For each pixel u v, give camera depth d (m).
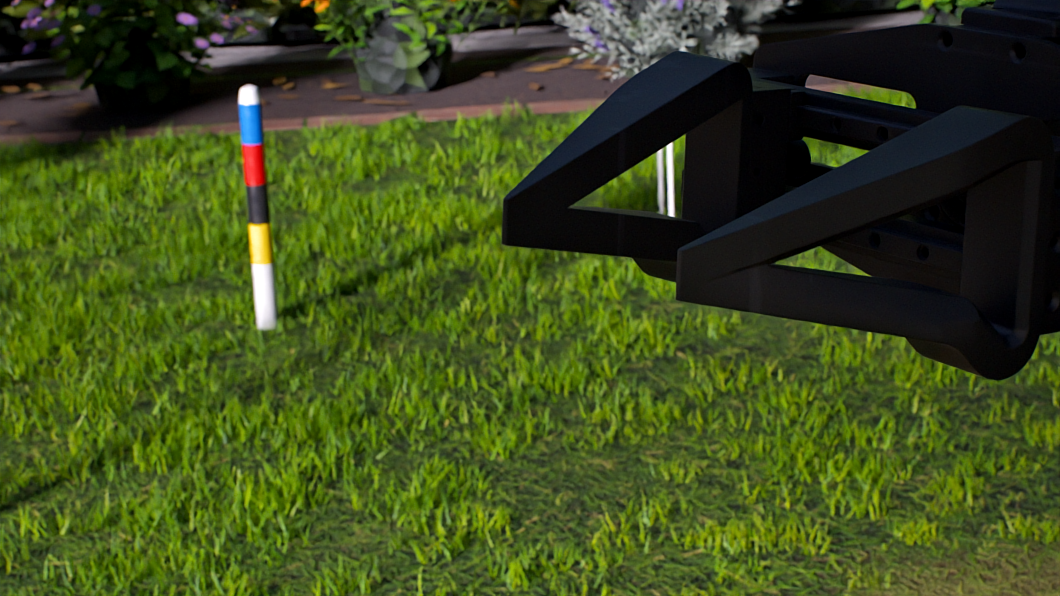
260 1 5.577
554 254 3.817
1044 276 0.483
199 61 5.098
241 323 3.534
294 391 3.221
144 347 3.443
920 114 0.531
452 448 2.980
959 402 3.056
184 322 3.553
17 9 5.462
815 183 0.469
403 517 2.733
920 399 3.074
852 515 2.709
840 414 3.034
